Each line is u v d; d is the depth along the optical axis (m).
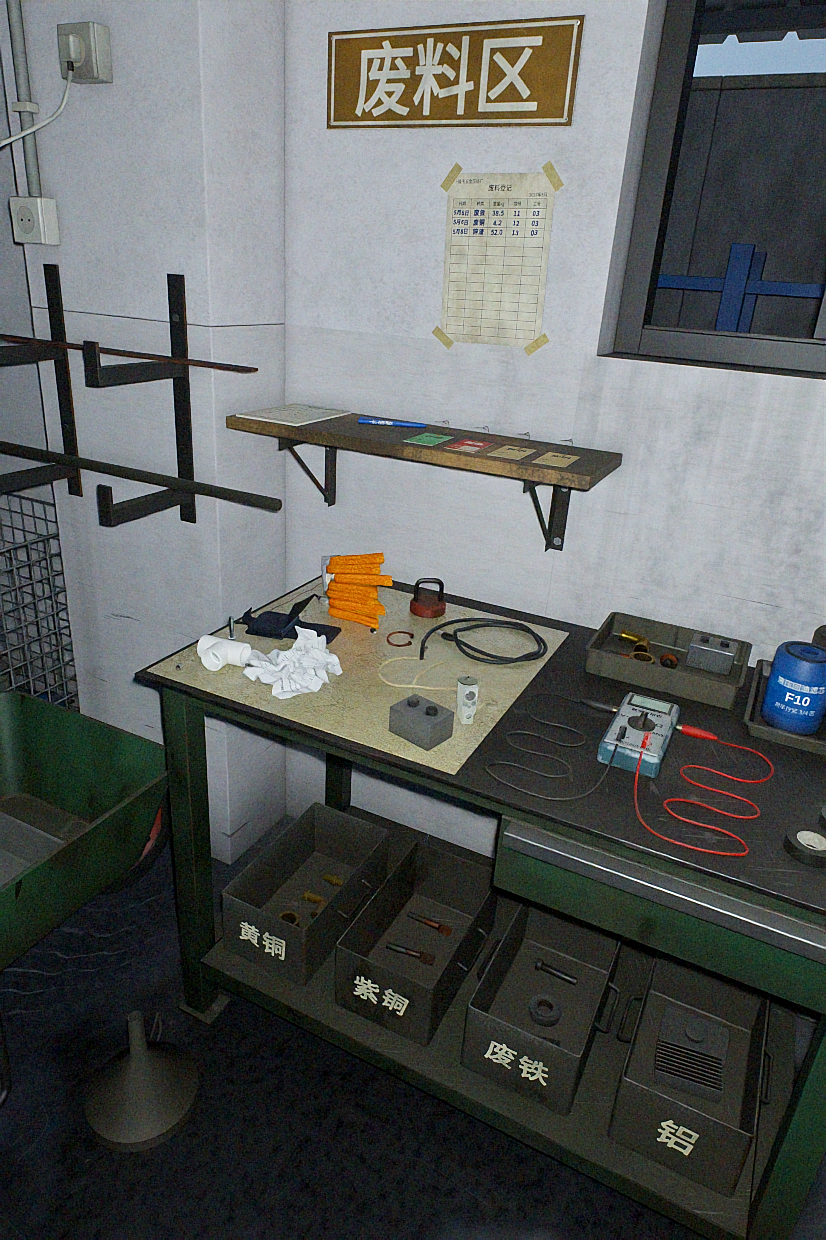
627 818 1.058
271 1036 1.619
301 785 2.209
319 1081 1.536
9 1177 1.343
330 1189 1.358
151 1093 1.414
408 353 1.643
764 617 1.496
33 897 1.377
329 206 1.615
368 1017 1.479
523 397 1.565
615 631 1.606
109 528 1.855
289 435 1.555
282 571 1.967
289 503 1.907
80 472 1.837
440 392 1.640
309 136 1.585
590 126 1.357
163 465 1.715
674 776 1.157
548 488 1.603
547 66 1.353
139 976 1.733
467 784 1.106
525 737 1.230
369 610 1.576
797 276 3.380
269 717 1.236
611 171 1.365
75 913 1.886
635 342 1.551
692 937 1.052
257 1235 1.287
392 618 1.614
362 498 1.810
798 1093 1.078
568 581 1.650
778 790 1.141
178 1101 1.438
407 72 1.458
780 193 3.311
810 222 3.298
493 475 1.647
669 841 1.020
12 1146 1.390
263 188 1.585
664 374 1.434
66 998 1.671
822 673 1.218
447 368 1.616
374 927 1.615
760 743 1.258
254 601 1.888
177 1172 1.367
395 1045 1.440
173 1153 1.396
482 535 1.704
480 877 1.686
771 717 1.279
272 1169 1.382
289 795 2.244
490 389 1.590
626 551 1.574
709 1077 1.388
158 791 1.601
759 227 3.384
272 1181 1.364
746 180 3.349
